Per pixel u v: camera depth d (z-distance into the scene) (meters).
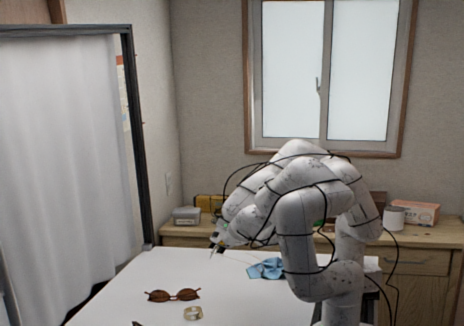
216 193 2.909
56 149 1.597
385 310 2.647
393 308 2.636
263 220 1.428
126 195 2.130
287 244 1.215
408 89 2.533
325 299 1.273
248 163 2.809
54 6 1.663
